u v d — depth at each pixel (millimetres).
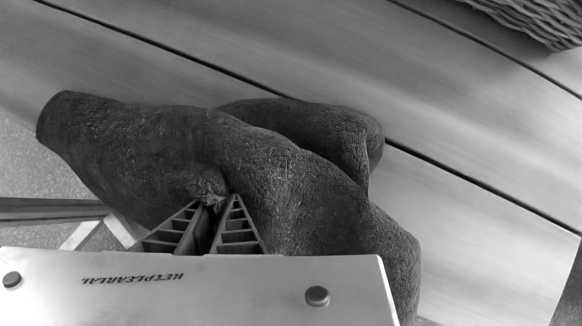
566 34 192
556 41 207
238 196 173
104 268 95
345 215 184
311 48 229
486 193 217
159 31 234
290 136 205
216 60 230
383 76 226
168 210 194
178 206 187
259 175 169
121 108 209
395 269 182
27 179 1042
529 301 209
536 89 223
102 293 86
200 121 179
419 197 218
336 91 226
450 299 211
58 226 1024
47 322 76
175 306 83
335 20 231
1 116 1068
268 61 229
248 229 145
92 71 232
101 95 230
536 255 212
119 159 190
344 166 198
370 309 81
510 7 201
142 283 90
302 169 179
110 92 230
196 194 165
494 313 209
